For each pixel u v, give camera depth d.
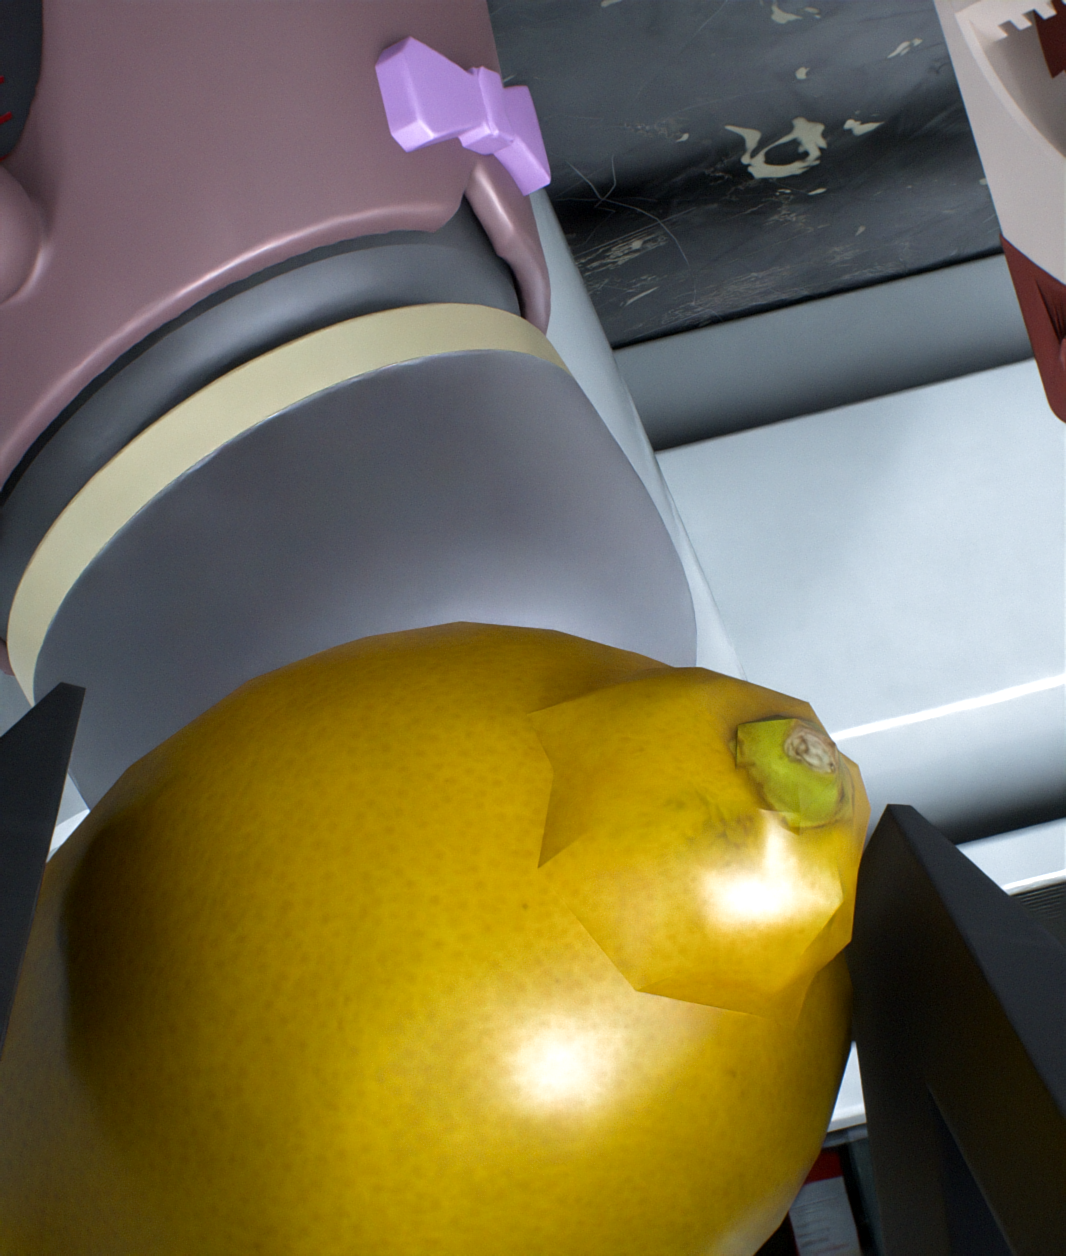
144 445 0.333
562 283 0.517
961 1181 0.185
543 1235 0.178
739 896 0.174
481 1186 0.175
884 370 0.687
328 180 0.340
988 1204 0.178
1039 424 0.662
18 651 0.350
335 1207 0.176
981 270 0.692
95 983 0.183
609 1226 0.179
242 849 0.180
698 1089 0.178
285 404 0.331
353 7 0.349
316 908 0.176
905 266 0.687
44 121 0.341
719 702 0.179
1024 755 0.656
